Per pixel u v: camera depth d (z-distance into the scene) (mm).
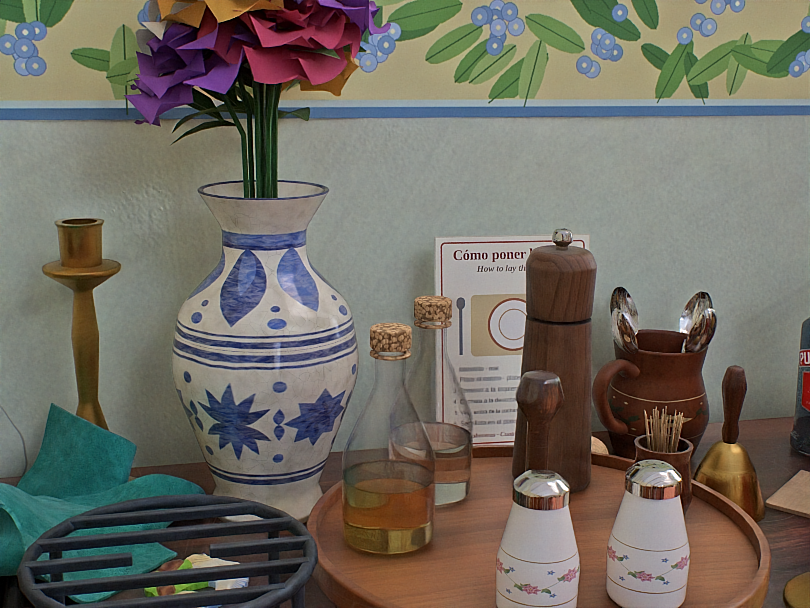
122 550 784
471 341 961
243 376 788
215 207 800
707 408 975
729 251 1068
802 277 1094
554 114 994
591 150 1011
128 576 588
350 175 963
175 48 753
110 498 837
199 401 807
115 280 935
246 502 680
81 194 913
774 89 1041
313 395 803
